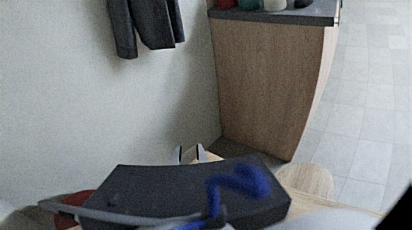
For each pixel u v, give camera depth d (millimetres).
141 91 810
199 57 982
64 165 623
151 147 846
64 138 636
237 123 989
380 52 854
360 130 484
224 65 989
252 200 63
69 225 366
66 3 659
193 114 984
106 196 93
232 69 948
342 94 853
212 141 1088
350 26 1505
